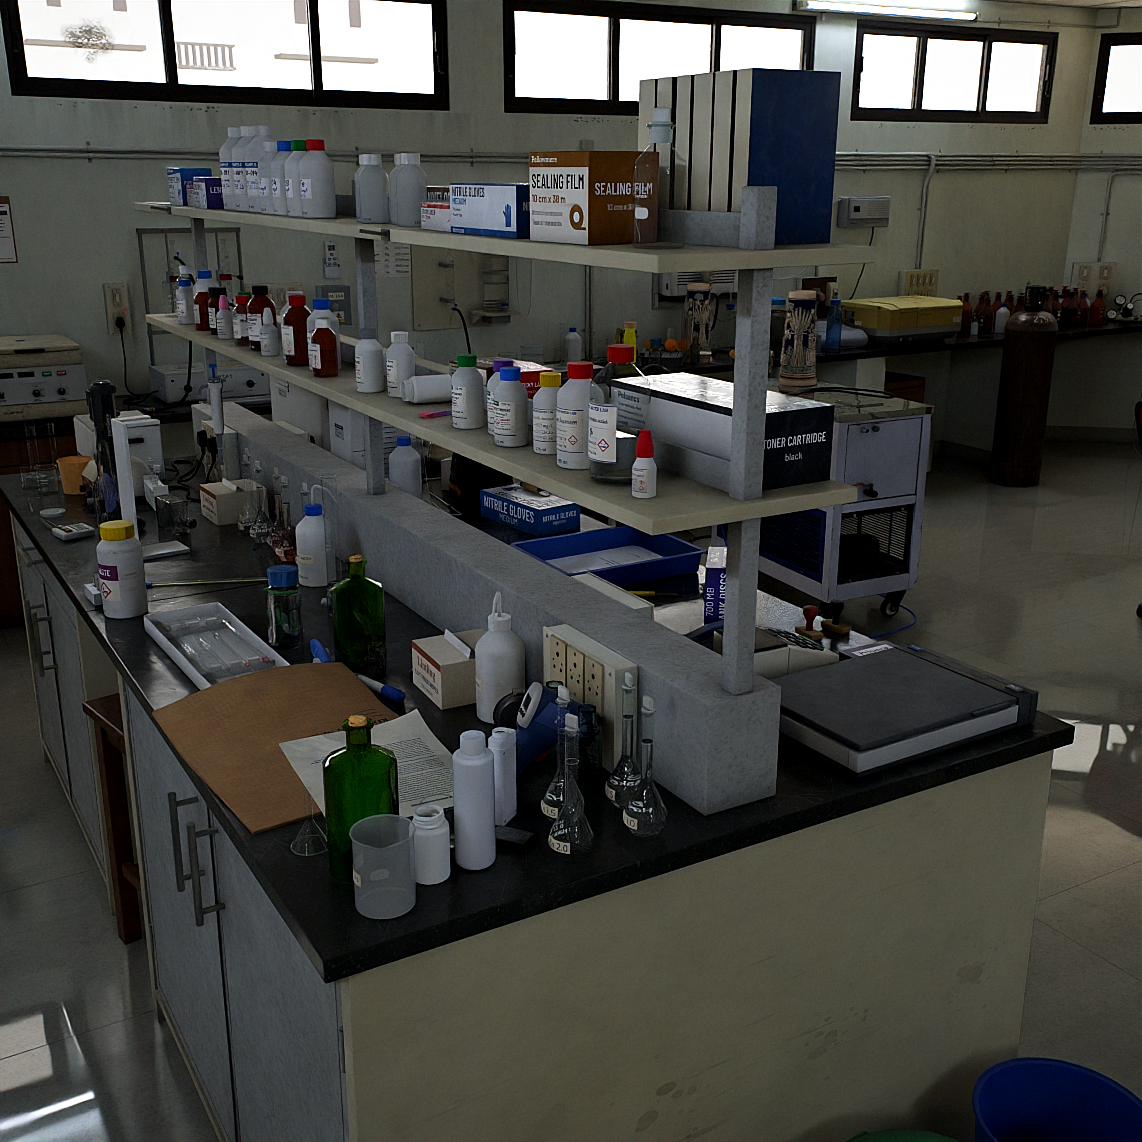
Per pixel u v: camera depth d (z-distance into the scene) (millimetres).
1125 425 8139
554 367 6027
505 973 1506
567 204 1577
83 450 3486
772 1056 1794
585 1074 1616
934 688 1944
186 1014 2336
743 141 1509
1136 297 7906
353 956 1377
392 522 2462
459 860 1533
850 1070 1894
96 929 2931
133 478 3242
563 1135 1625
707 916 1655
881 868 1810
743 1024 1746
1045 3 7202
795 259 1486
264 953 1737
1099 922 2966
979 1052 2052
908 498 4800
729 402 1655
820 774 1780
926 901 1882
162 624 2349
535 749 1733
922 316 6736
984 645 4687
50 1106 2385
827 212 1586
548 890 1494
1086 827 3391
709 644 2252
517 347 6132
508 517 3024
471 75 5663
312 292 5551
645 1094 1682
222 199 2945
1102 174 7741
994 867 1945
